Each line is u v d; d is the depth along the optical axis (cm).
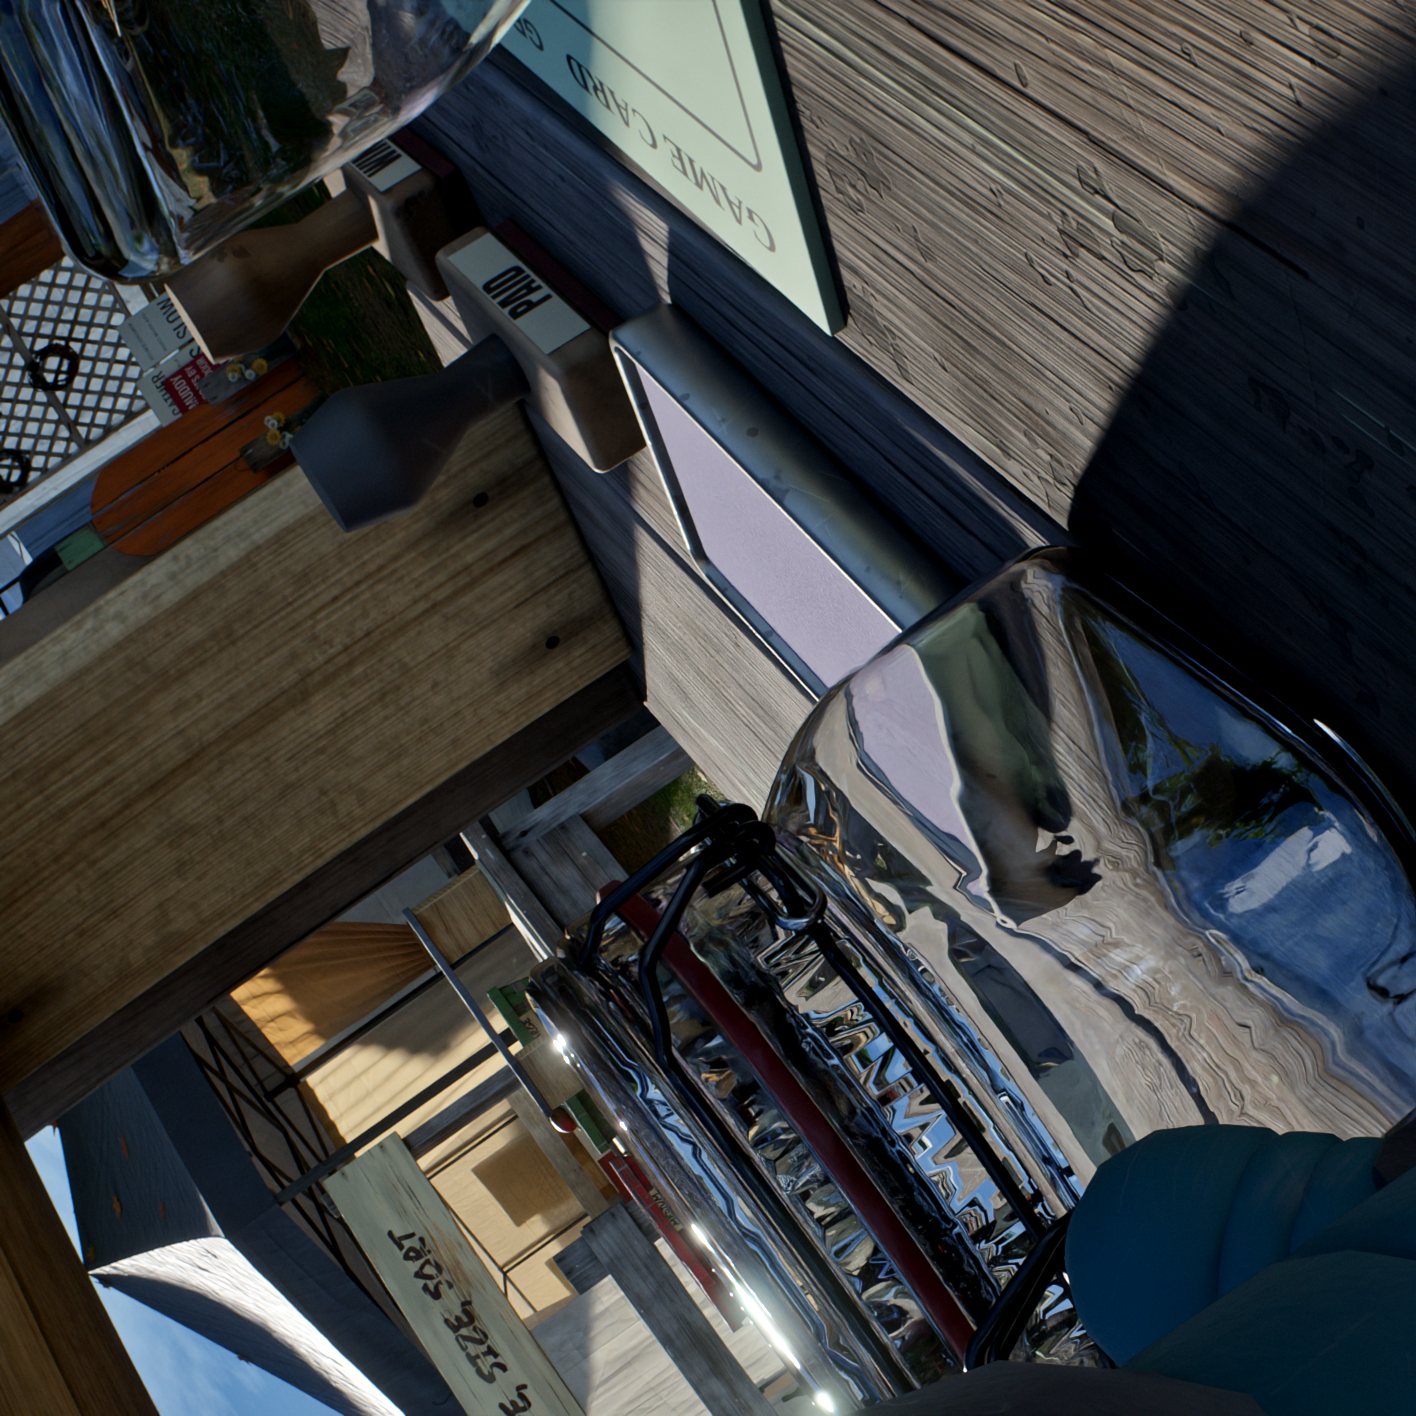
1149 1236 10.9
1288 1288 5.3
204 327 51.5
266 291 51.8
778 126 31.6
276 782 65.5
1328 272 22.2
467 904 410.0
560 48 37.6
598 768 413.4
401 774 68.4
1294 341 23.7
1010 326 29.9
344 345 790.7
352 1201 443.4
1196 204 23.5
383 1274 433.2
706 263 39.6
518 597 66.7
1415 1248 5.4
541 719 73.5
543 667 69.1
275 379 954.8
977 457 35.0
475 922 414.0
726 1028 27.5
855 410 37.8
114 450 1341.0
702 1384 609.9
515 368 48.3
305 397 959.2
